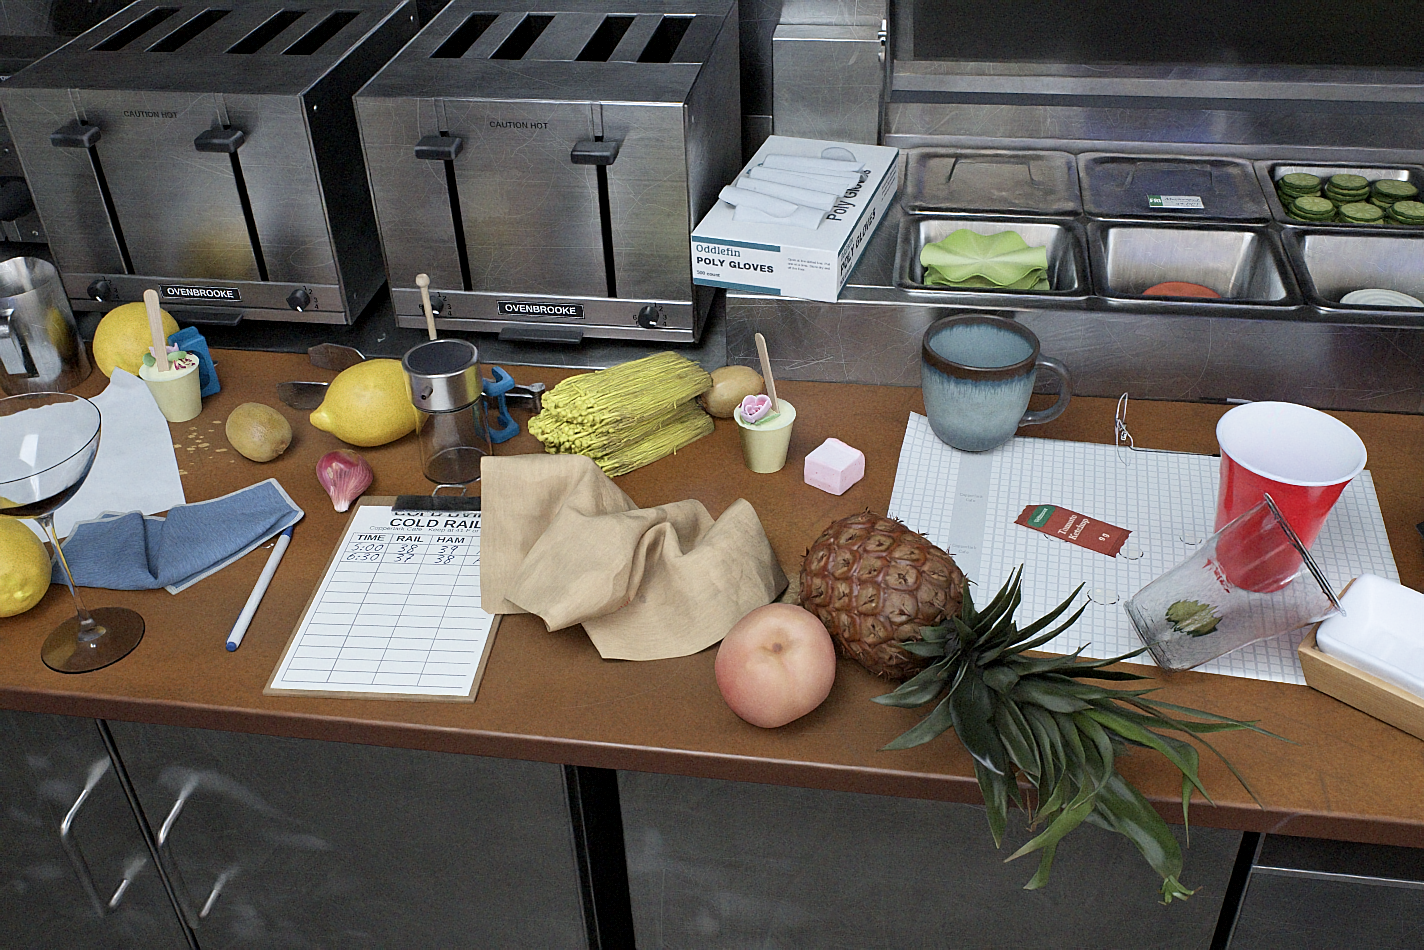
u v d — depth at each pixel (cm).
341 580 103.7
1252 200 133.6
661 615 98.6
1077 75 140.9
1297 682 92.5
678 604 97.4
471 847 103.5
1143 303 118.5
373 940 112.7
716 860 99.7
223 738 100.2
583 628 99.2
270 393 127.1
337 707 93.4
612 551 95.3
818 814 95.1
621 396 112.9
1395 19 120.1
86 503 113.7
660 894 103.1
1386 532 105.3
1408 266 128.0
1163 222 130.7
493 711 92.6
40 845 112.2
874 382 125.2
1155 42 130.3
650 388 114.0
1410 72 135.7
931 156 145.6
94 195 129.3
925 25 129.7
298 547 108.0
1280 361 117.6
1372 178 140.2
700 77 120.6
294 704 93.8
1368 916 92.4
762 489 112.4
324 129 124.7
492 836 102.3
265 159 124.3
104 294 134.3
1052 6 122.3
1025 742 86.7
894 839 95.4
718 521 100.8
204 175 126.2
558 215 123.0
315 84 122.4
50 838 111.4
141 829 108.8
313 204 126.2
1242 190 136.1
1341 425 96.5
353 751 98.9
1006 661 86.2
